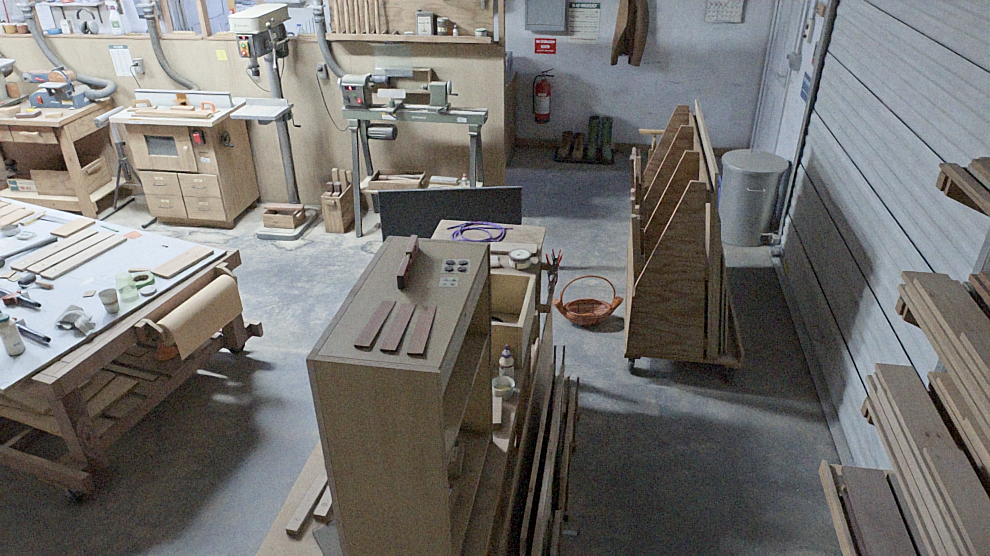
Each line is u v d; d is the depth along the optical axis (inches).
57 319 117.64
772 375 150.88
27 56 220.76
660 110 260.44
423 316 65.90
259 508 120.64
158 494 123.47
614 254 198.98
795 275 174.38
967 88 98.37
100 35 212.86
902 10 124.42
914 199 112.38
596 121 259.79
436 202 181.22
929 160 107.50
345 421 63.45
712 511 119.10
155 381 135.84
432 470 64.70
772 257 196.56
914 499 74.37
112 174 237.97
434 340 62.69
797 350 158.58
